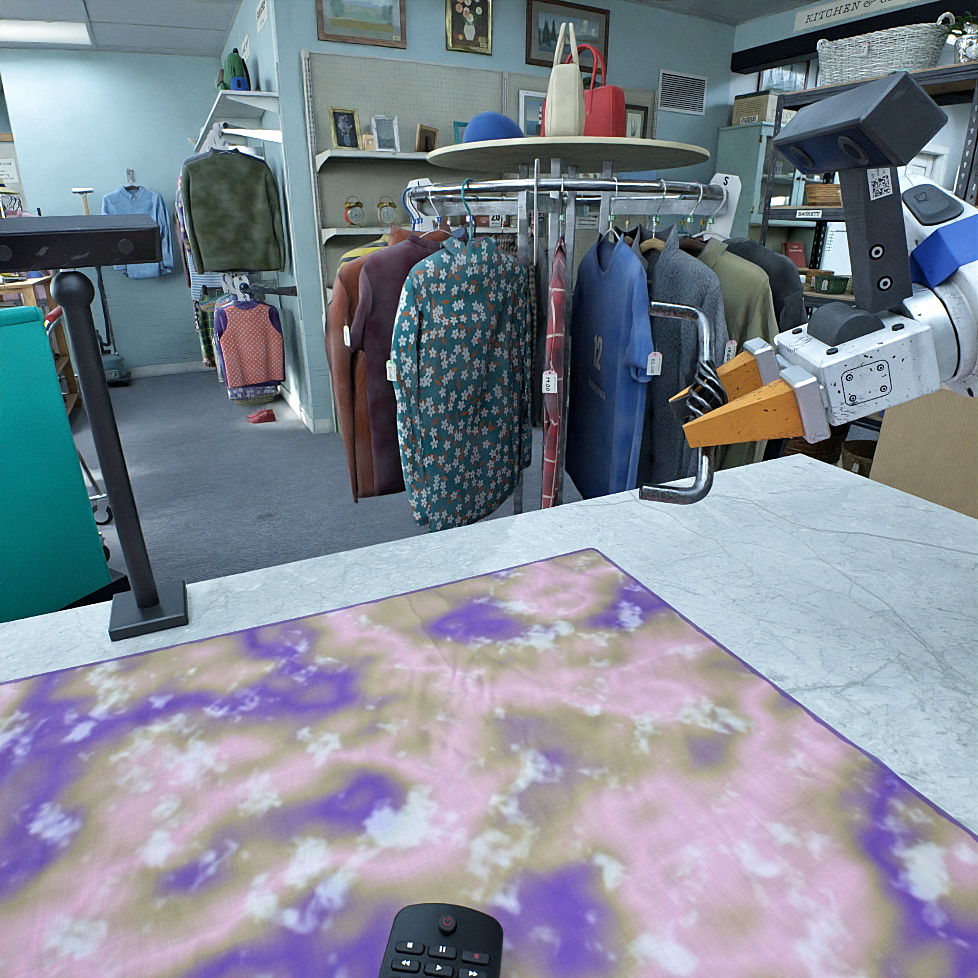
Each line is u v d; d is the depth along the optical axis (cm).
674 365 137.3
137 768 36.2
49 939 26.6
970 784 34.4
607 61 391.2
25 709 40.6
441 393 145.1
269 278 448.8
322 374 379.9
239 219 339.6
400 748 38.0
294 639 48.4
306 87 315.1
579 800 34.4
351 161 339.5
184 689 42.9
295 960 26.3
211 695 42.3
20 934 26.7
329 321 156.7
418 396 142.8
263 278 474.9
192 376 556.1
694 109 431.6
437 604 52.9
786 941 26.7
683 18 404.2
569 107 135.6
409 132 347.9
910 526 66.1
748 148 428.0
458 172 369.0
